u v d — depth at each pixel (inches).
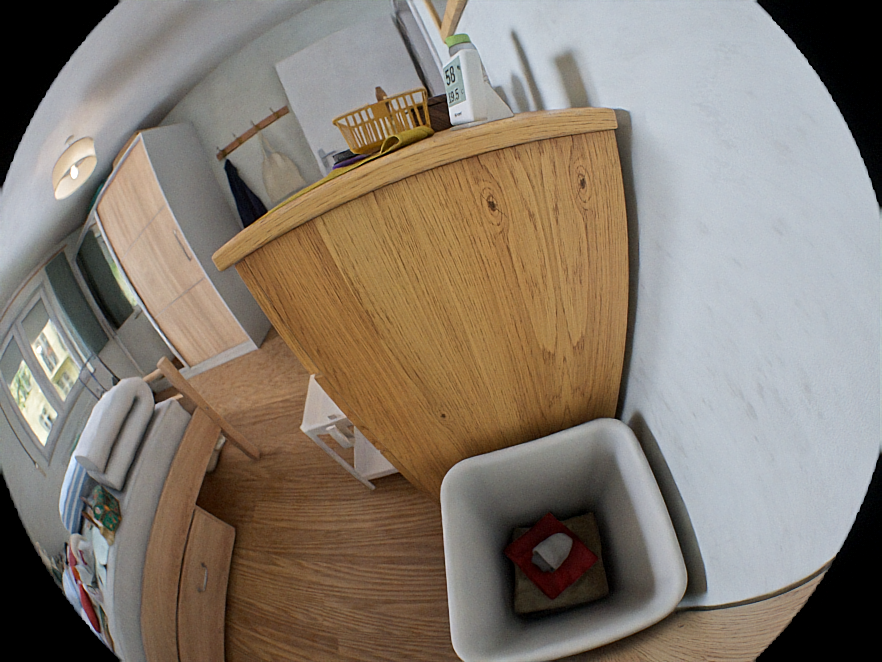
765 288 4.51
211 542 29.69
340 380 15.45
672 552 8.47
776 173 2.65
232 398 70.98
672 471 11.91
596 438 16.76
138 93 29.13
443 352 14.65
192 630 13.65
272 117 68.76
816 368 2.56
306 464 46.19
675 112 5.32
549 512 22.28
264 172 78.51
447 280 12.38
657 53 4.18
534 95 14.84
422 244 11.39
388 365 14.97
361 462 40.31
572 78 9.79
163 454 29.90
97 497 14.27
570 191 10.21
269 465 48.16
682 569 7.37
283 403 61.54
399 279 12.23
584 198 10.37
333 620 23.44
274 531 36.35
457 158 9.11
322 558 31.57
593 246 11.64
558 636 9.29
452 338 14.18
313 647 19.68
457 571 12.43
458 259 11.85
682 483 10.69
